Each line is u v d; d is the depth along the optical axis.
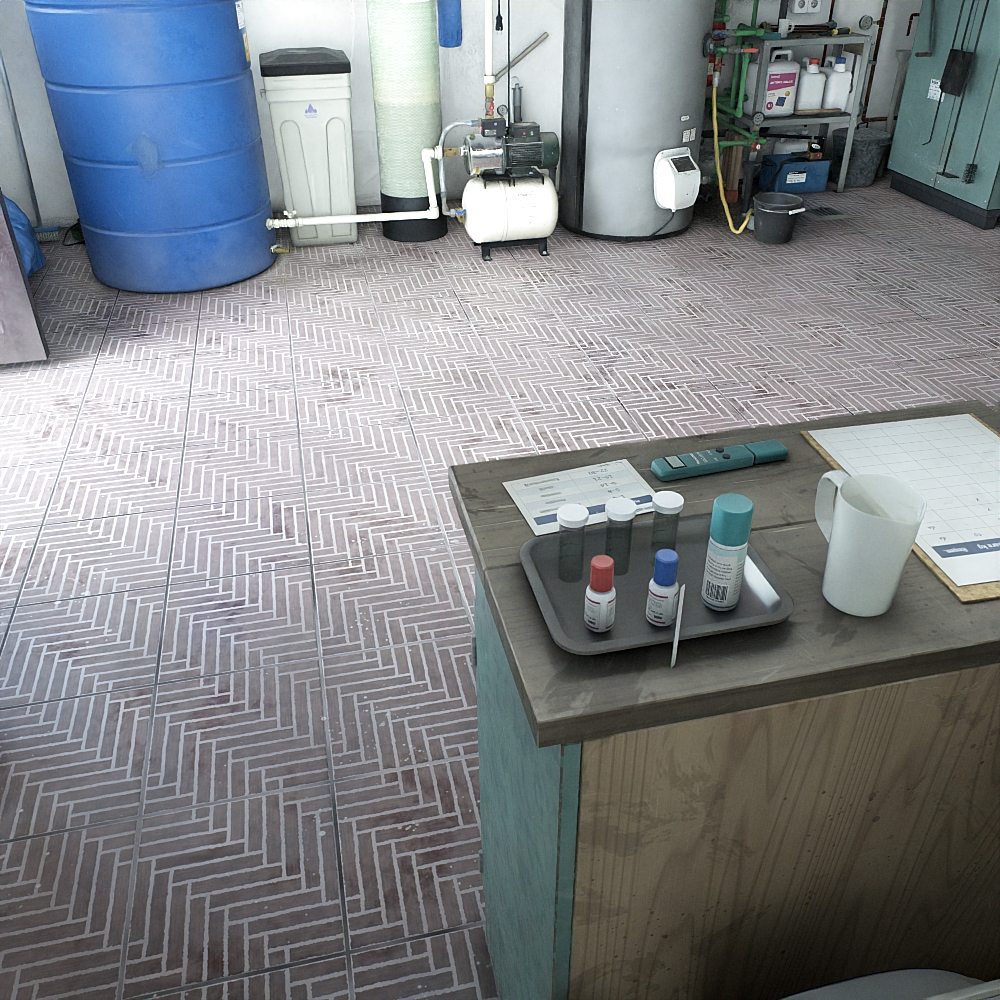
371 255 4.287
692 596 0.840
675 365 3.261
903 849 0.938
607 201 4.333
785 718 0.782
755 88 4.729
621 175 4.251
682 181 4.193
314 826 1.657
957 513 0.944
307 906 1.526
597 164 4.269
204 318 3.663
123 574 2.280
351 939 1.477
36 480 2.653
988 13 4.276
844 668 0.765
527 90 4.850
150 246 3.764
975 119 4.442
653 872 0.860
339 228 4.396
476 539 0.921
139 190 3.642
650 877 0.863
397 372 3.233
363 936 1.481
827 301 3.757
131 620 2.135
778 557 0.891
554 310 3.701
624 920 0.892
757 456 1.028
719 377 3.177
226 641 2.072
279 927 1.496
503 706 1.001
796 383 3.133
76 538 2.410
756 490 0.992
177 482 2.637
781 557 0.891
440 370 3.243
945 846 0.954
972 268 4.069
